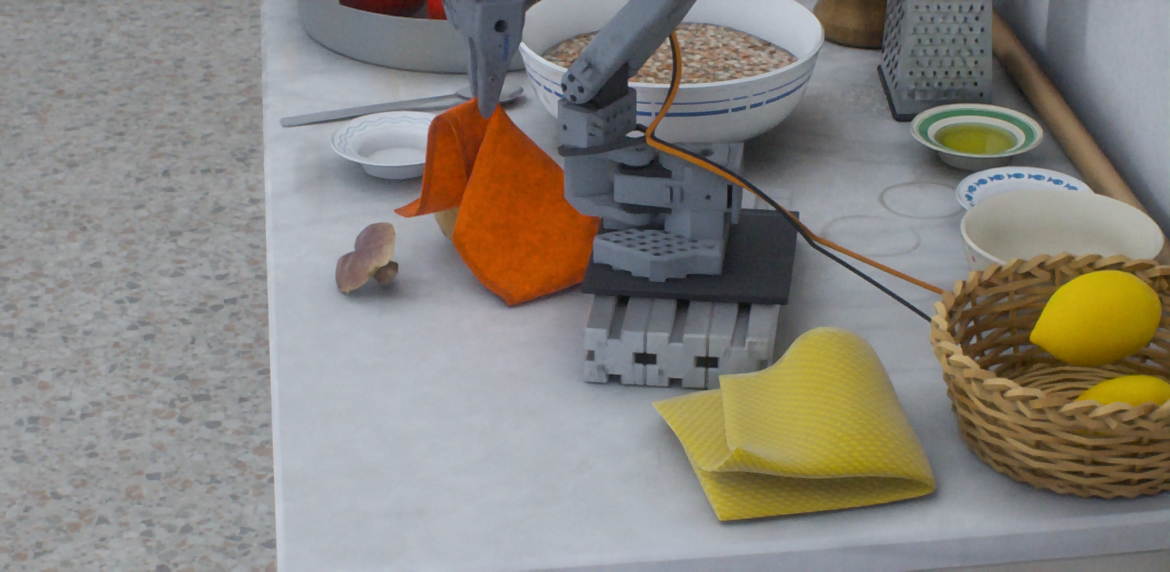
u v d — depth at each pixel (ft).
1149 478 5.102
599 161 5.782
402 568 4.918
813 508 5.075
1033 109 6.924
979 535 5.034
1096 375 5.542
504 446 5.326
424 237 6.216
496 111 5.913
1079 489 5.117
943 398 5.500
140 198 12.678
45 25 14.845
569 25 6.890
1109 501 5.116
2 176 12.926
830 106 6.939
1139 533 5.080
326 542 4.993
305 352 5.693
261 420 10.701
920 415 5.435
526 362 5.651
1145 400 5.077
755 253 5.787
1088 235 5.973
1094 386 5.156
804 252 6.138
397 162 6.456
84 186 12.810
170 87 13.970
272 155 6.657
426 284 5.991
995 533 5.038
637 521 5.063
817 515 5.080
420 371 5.615
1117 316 5.166
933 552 5.036
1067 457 5.070
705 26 6.953
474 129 5.928
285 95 7.019
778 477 5.144
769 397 5.324
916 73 6.797
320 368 5.627
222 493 10.176
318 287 5.978
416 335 5.765
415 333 5.773
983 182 6.329
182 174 12.934
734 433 5.194
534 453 5.300
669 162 5.690
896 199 6.406
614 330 5.549
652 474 5.224
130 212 12.532
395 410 5.461
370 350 5.701
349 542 4.994
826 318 5.834
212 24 14.825
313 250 6.154
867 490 5.129
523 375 5.598
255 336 11.370
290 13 7.586
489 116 5.917
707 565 4.983
